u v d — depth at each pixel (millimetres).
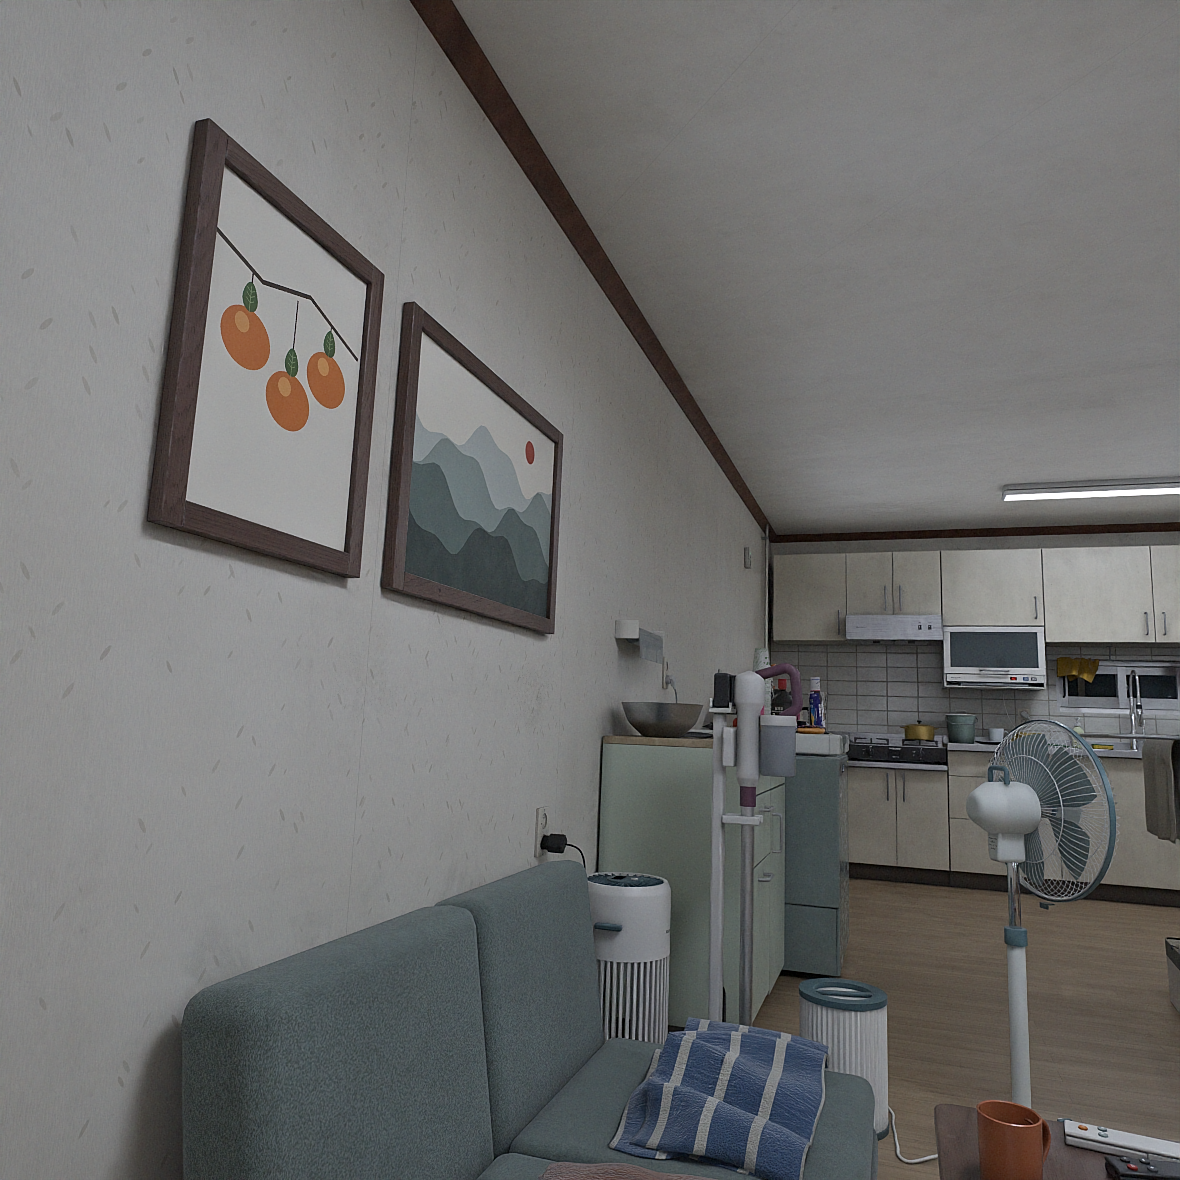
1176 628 5266
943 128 2047
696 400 3819
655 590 3333
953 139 2084
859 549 6250
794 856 3261
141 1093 1048
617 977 2362
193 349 1110
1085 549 5494
